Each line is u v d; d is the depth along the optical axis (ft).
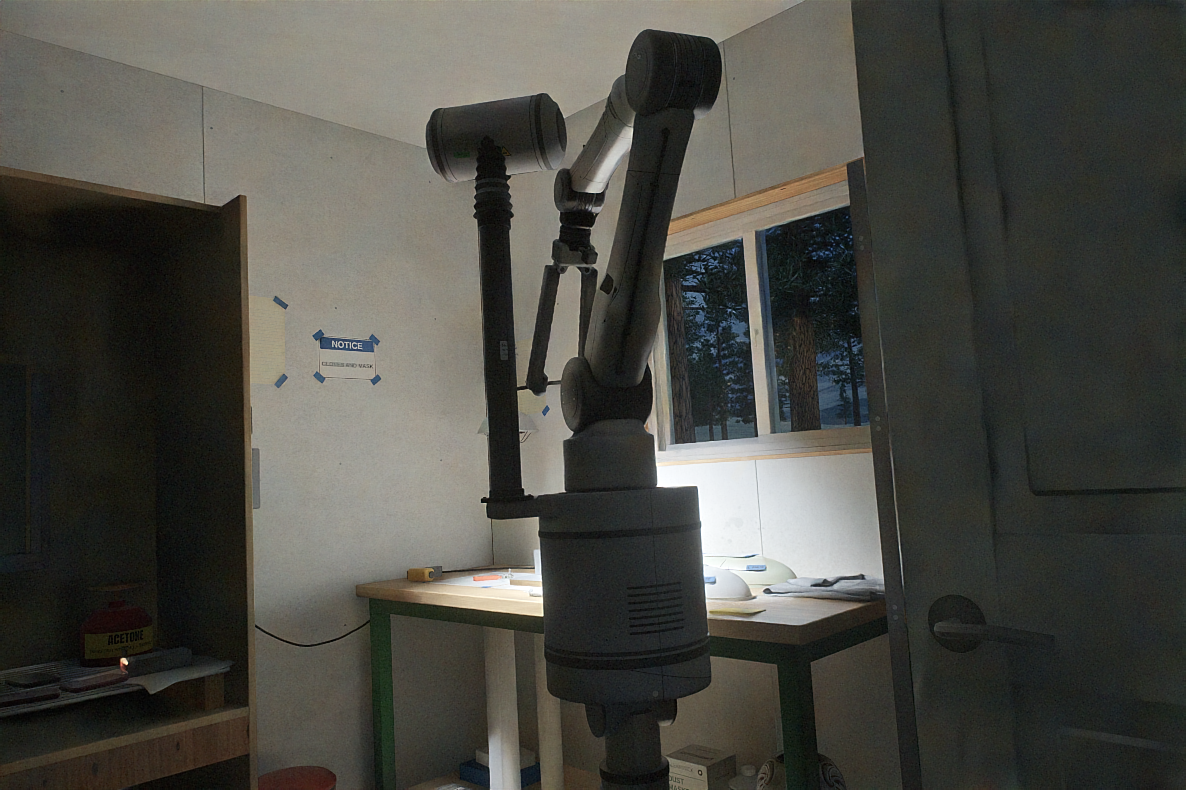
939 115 3.238
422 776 9.587
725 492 8.186
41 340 6.933
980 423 3.101
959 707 3.129
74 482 6.989
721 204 8.318
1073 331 2.893
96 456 7.127
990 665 3.052
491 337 4.716
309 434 9.066
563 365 9.836
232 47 7.948
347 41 7.961
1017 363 3.033
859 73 3.487
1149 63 2.749
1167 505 2.703
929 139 3.264
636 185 4.367
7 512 6.574
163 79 8.380
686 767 7.471
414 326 10.175
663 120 4.158
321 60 8.283
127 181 8.036
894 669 5.571
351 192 9.759
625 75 4.299
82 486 7.027
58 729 5.674
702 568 4.829
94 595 7.004
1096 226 2.850
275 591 8.618
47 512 6.736
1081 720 2.867
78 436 7.048
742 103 8.175
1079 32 2.902
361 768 9.073
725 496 8.185
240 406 6.242
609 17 7.811
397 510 9.732
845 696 7.253
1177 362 2.674
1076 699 2.880
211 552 6.535
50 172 7.581
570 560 4.598
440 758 9.779
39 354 6.912
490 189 4.775
